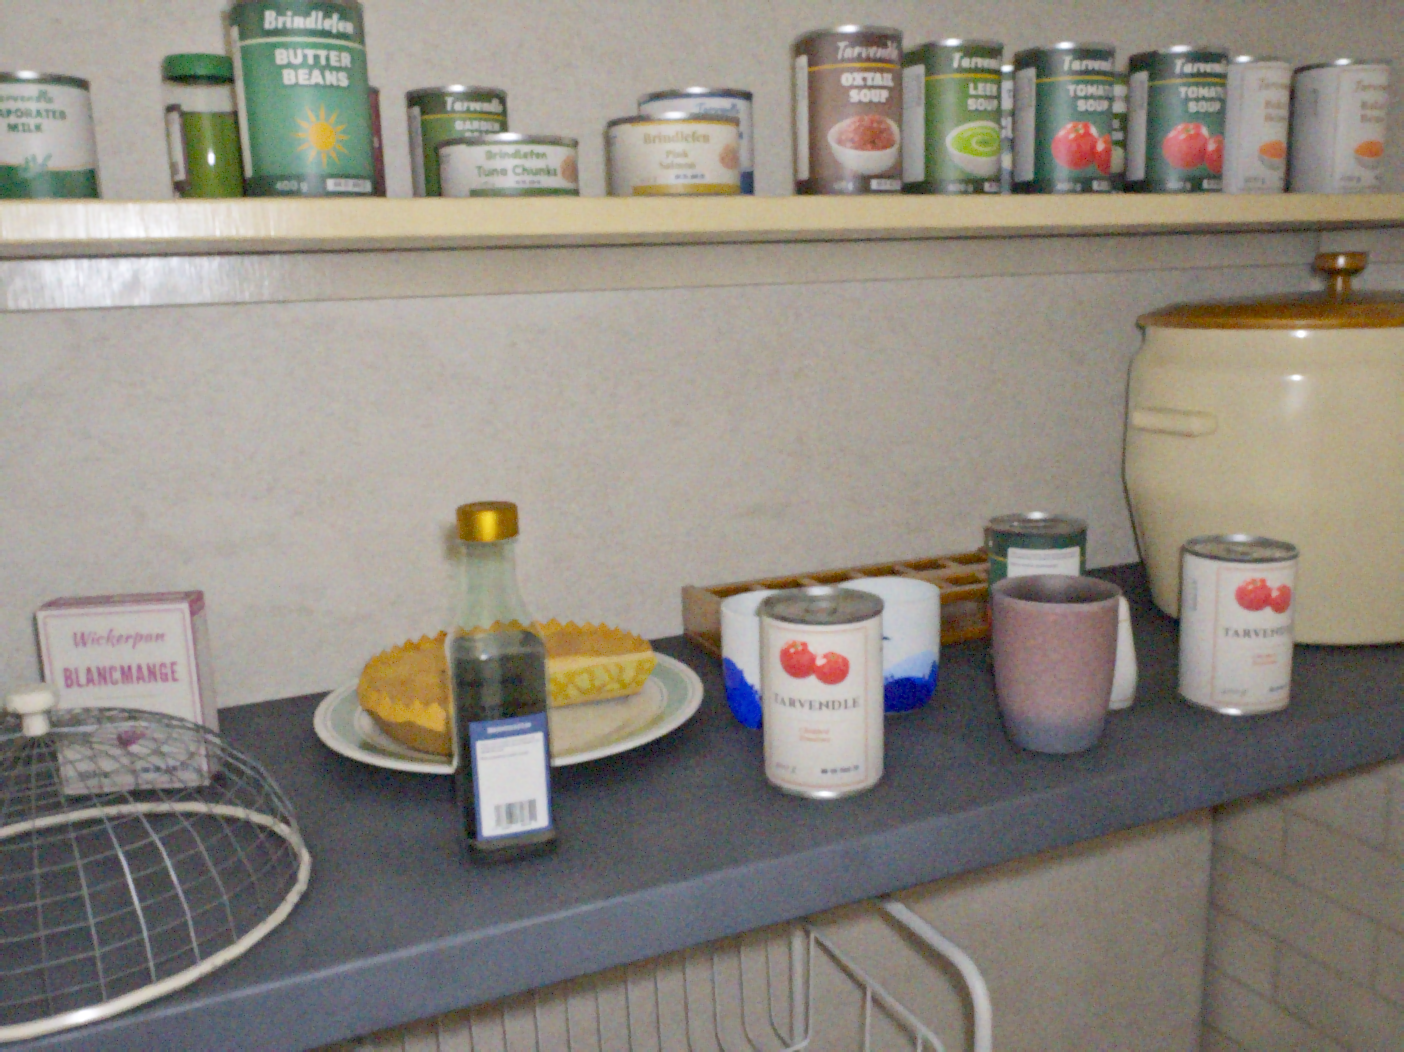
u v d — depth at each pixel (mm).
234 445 920
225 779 803
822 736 738
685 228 751
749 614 900
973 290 1169
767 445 1105
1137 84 978
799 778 747
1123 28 1190
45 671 769
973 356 1181
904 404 1158
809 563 1144
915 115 915
